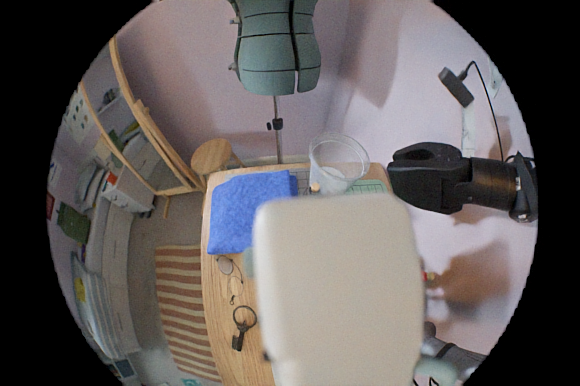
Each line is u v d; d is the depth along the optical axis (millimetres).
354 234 71
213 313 260
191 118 753
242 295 285
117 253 748
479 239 118
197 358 618
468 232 149
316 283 62
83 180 372
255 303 279
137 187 853
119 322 400
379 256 66
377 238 70
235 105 758
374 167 429
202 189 1114
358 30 279
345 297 59
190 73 471
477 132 96
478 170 76
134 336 487
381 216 75
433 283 229
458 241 175
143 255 943
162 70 366
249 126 934
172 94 540
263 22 154
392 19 112
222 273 302
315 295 59
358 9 180
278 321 55
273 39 195
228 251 299
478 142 101
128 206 876
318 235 70
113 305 440
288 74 275
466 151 93
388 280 61
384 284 60
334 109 782
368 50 305
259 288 66
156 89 453
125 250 878
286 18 151
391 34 166
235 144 1069
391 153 394
